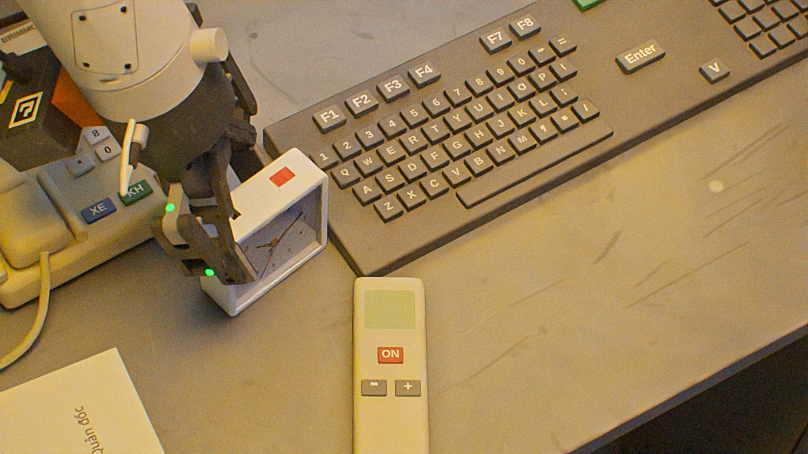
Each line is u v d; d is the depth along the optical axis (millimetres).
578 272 1113
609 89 1187
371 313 1065
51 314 1070
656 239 1133
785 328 1098
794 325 1100
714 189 1160
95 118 940
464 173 1130
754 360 1102
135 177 1095
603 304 1100
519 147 1146
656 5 1232
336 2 1240
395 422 1021
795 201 1158
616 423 1050
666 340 1087
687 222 1143
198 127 913
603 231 1134
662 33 1219
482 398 1054
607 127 1162
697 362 1078
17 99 943
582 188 1154
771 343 1094
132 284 1087
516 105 1171
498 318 1089
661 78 1196
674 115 1181
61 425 1024
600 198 1150
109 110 891
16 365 1048
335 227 1104
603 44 1208
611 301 1102
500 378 1063
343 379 1056
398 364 1045
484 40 1192
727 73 1198
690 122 1194
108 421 1028
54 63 942
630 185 1158
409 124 1148
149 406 1036
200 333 1069
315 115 1143
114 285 1086
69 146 933
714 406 1622
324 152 1129
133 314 1074
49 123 923
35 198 1049
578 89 1184
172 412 1035
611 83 1190
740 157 1178
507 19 1212
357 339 1055
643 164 1169
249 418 1036
